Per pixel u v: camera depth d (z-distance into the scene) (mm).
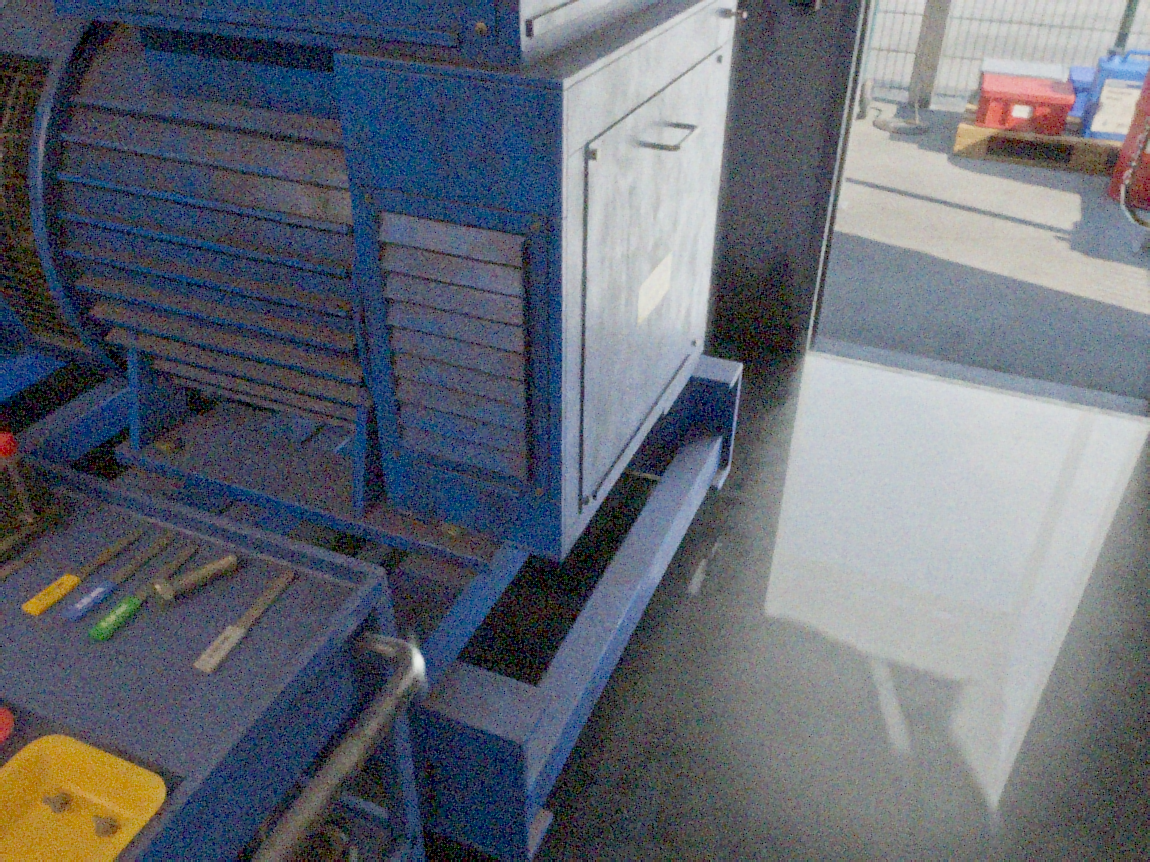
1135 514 2422
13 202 1497
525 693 1410
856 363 3039
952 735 1850
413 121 1156
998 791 1748
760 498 2460
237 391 1662
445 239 1213
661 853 1639
